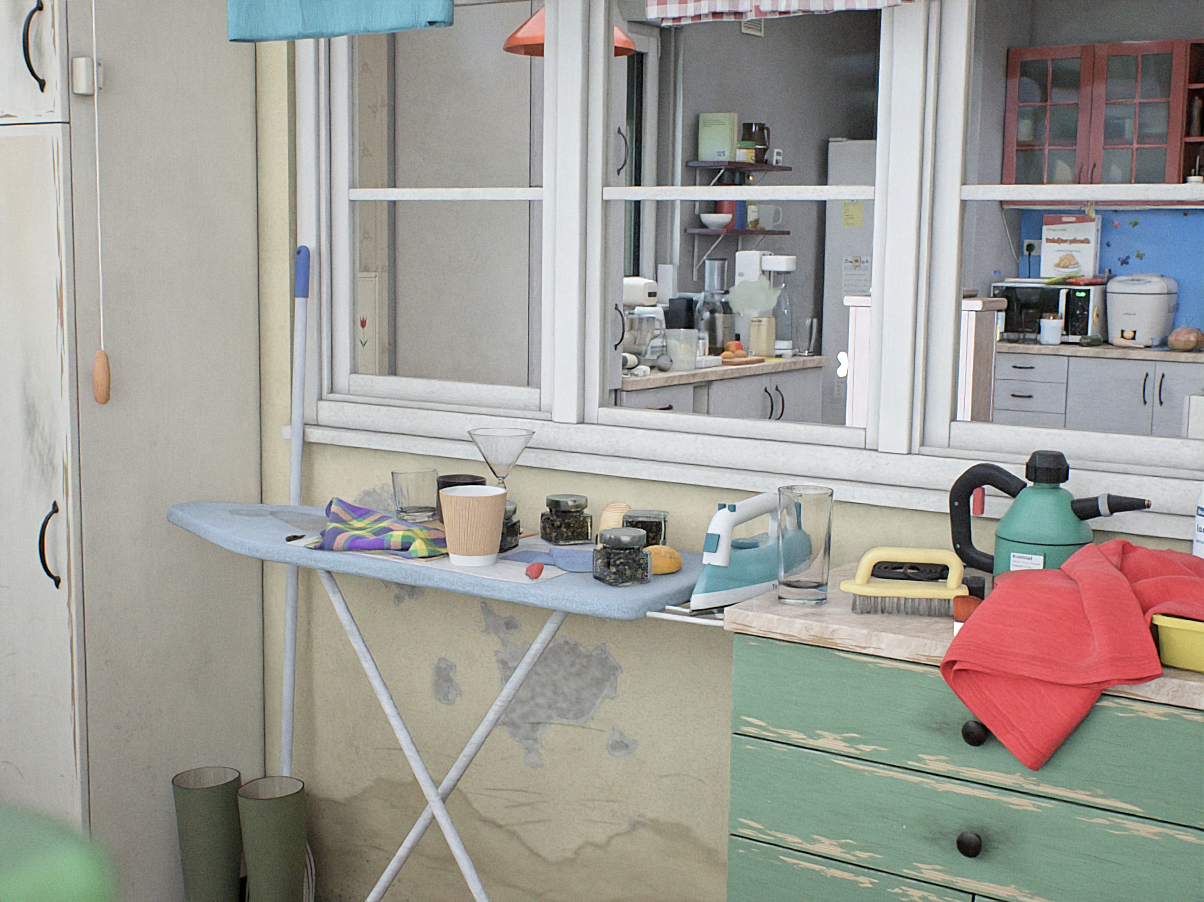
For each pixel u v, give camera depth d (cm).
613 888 285.5
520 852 296.5
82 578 289.6
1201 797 181.2
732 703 214.2
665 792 277.2
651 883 280.8
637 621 276.8
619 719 281.0
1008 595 193.7
